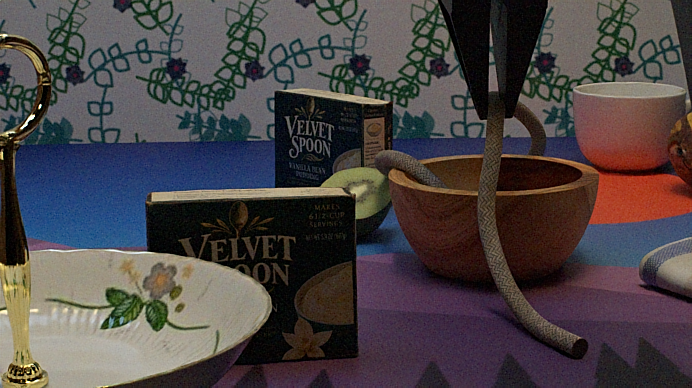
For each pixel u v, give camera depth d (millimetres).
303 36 1378
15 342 556
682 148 1077
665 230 978
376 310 798
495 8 860
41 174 1245
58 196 1143
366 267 895
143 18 1380
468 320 775
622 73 1373
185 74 1391
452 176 935
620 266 883
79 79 1397
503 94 857
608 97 1162
